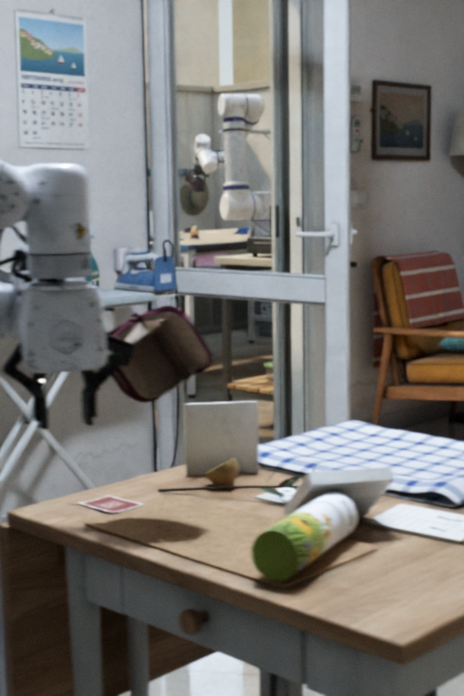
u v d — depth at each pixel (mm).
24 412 3611
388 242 5329
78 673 1614
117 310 4152
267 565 1319
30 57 3768
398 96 5270
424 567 1372
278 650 1324
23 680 1696
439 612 1228
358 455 1887
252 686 2730
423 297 5182
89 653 1607
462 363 4865
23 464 3907
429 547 1446
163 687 2733
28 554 1682
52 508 1651
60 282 1326
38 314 1298
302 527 1338
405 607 1245
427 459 1852
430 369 4986
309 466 1810
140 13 4142
